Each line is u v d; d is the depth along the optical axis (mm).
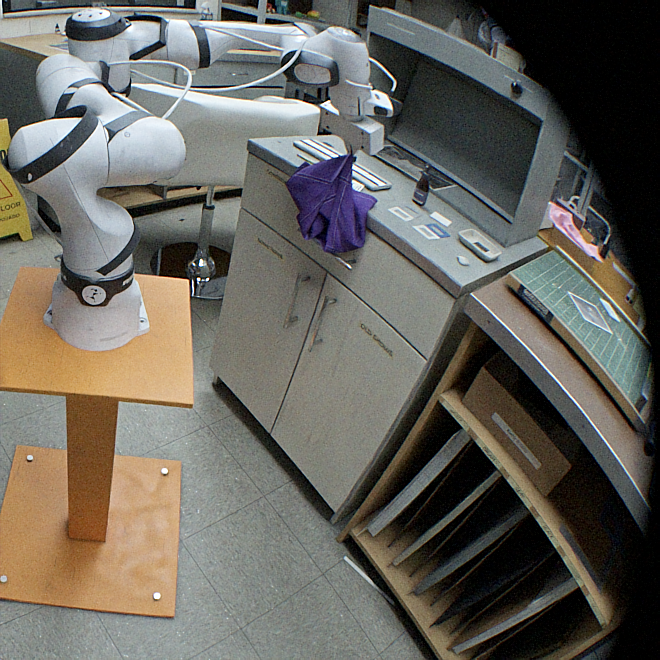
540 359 658
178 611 1359
